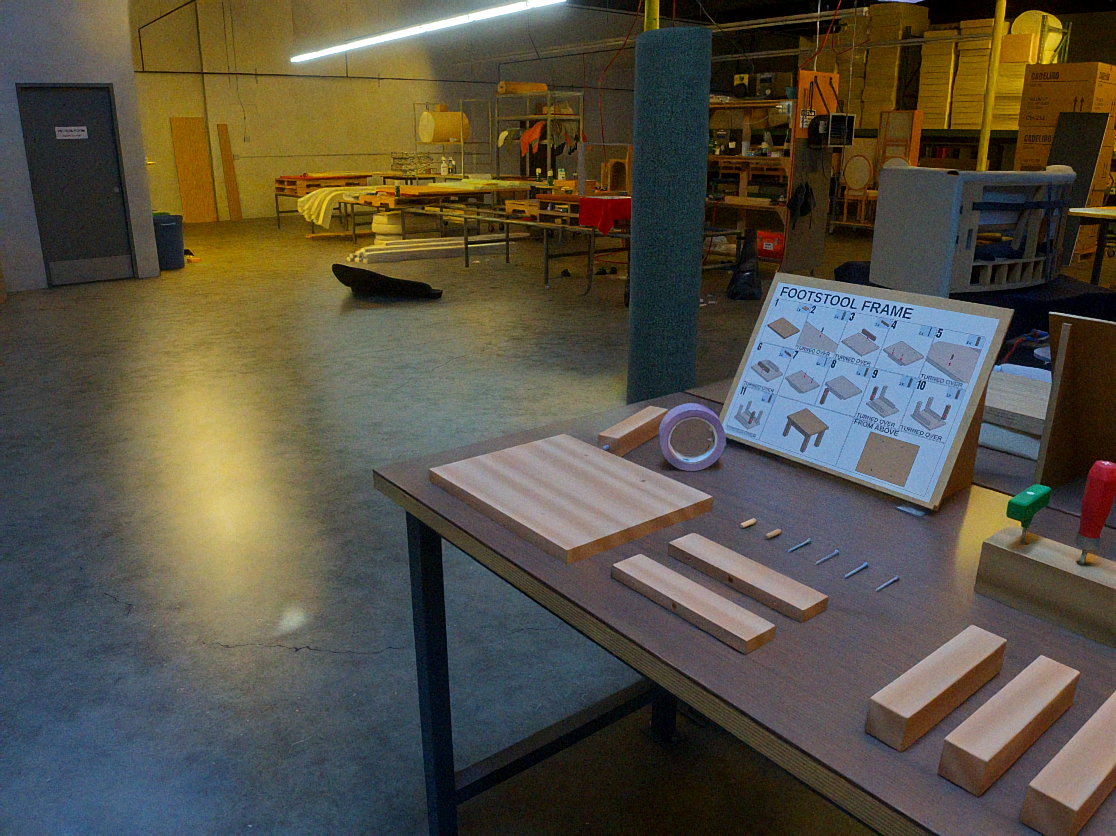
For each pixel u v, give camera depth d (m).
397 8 16.983
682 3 20.920
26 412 4.486
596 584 1.045
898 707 0.749
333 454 3.884
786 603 0.970
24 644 2.379
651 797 1.842
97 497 3.399
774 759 0.788
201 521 3.190
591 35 20.125
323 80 16.444
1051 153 10.380
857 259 10.457
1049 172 5.341
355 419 4.374
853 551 1.127
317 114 16.551
